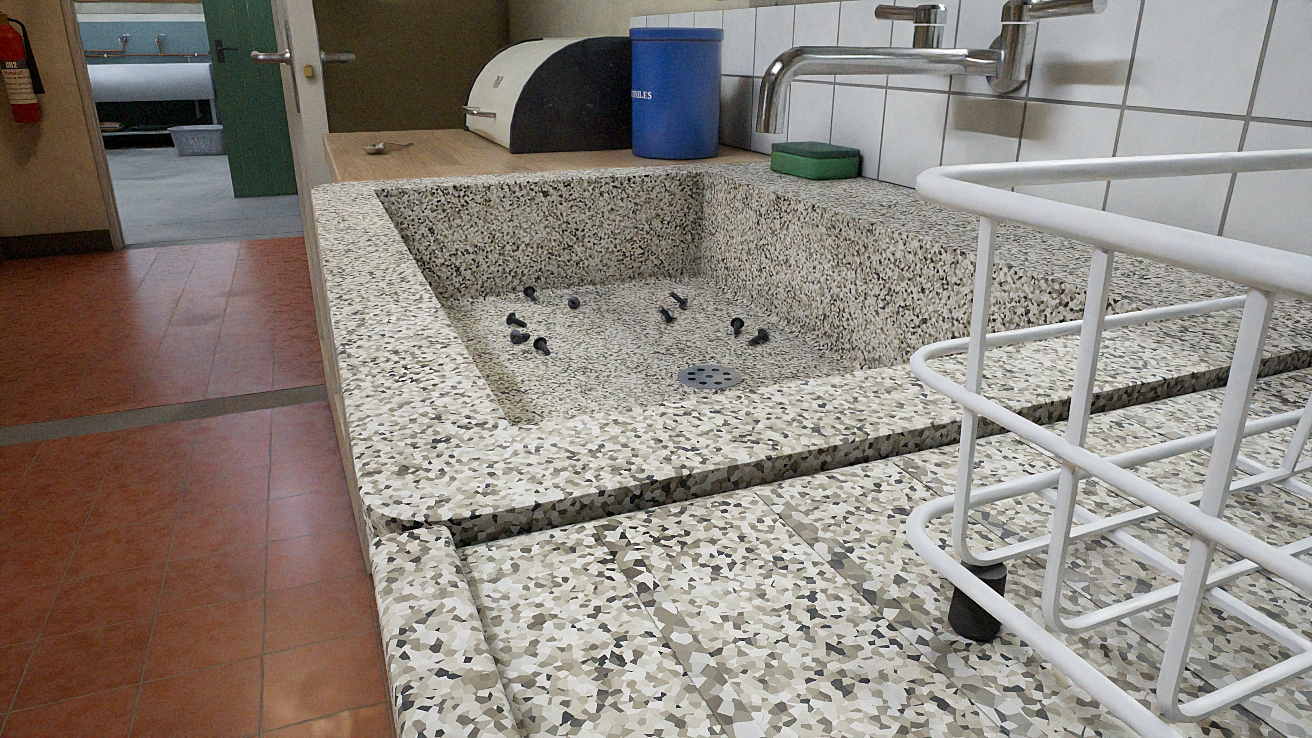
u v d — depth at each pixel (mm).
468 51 2404
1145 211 636
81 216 4344
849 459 322
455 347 411
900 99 880
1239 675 209
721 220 970
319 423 2437
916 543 224
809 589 243
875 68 676
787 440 317
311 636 1558
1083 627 192
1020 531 273
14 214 4224
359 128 2362
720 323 868
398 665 201
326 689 1430
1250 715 196
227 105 5764
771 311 885
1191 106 590
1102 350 414
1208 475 142
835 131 995
